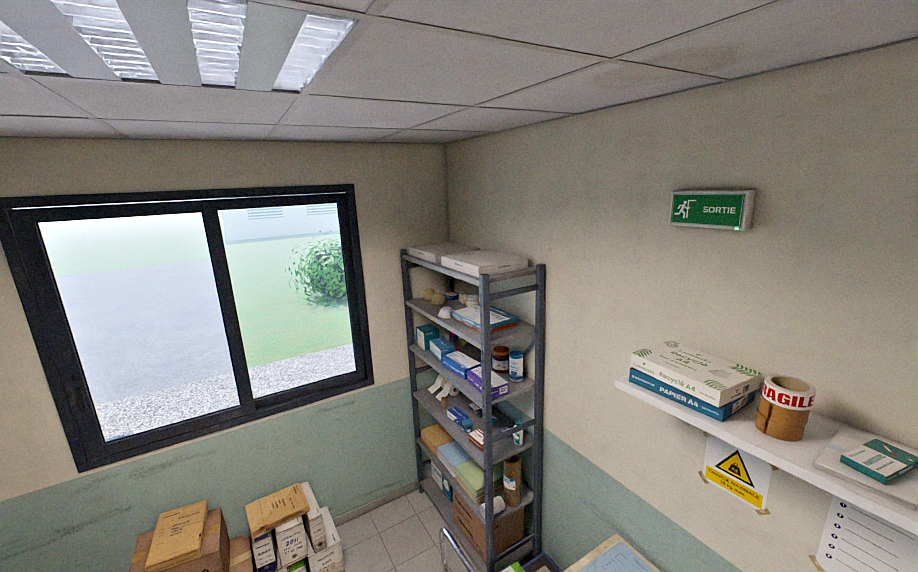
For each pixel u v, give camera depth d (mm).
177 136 1850
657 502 1664
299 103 1244
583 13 659
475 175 2446
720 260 1294
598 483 1948
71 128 1527
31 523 1949
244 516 2491
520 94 1262
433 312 2438
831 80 997
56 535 2011
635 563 1715
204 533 2153
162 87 1001
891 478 854
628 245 1584
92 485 2048
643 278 1550
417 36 732
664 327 1506
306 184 2297
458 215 2703
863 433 1036
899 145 916
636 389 1296
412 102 1300
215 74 918
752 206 1180
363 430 2813
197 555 2019
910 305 942
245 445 2409
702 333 1384
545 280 2045
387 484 3013
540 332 2085
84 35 666
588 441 1963
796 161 1083
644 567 1696
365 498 2935
